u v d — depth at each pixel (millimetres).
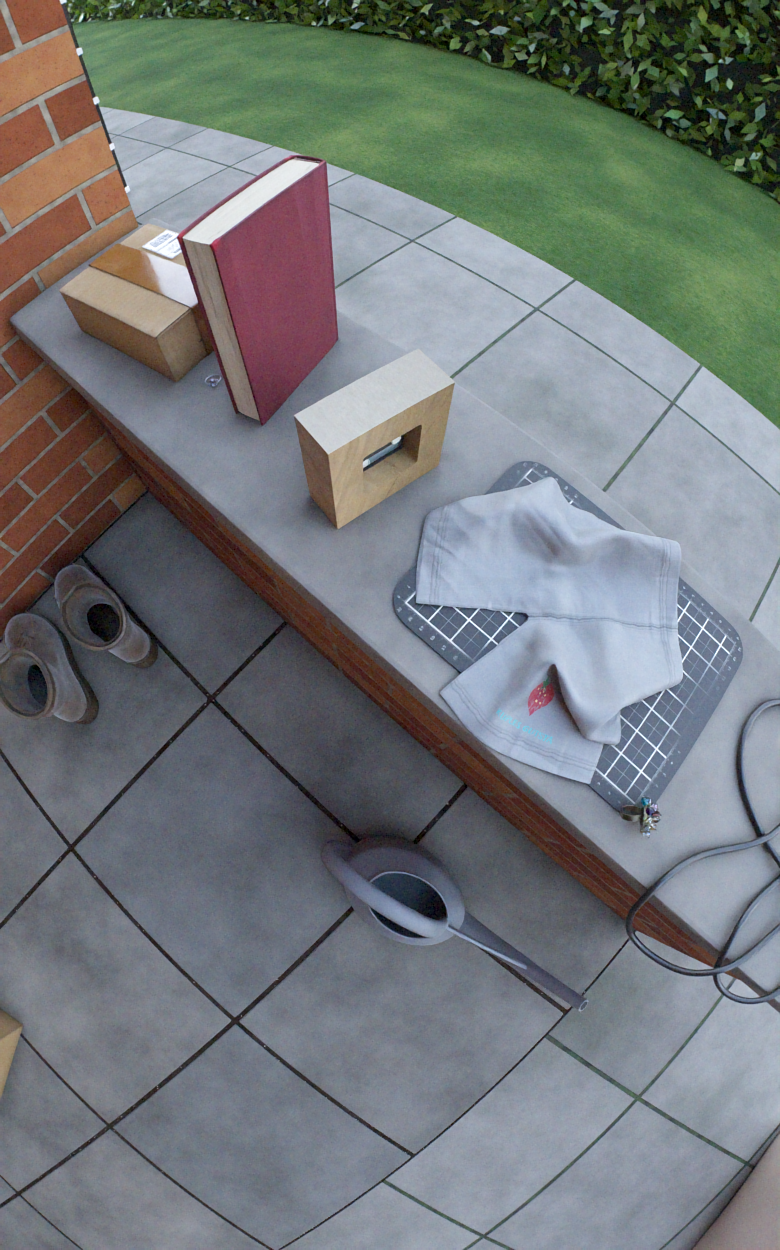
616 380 1242
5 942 854
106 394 543
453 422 524
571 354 1265
